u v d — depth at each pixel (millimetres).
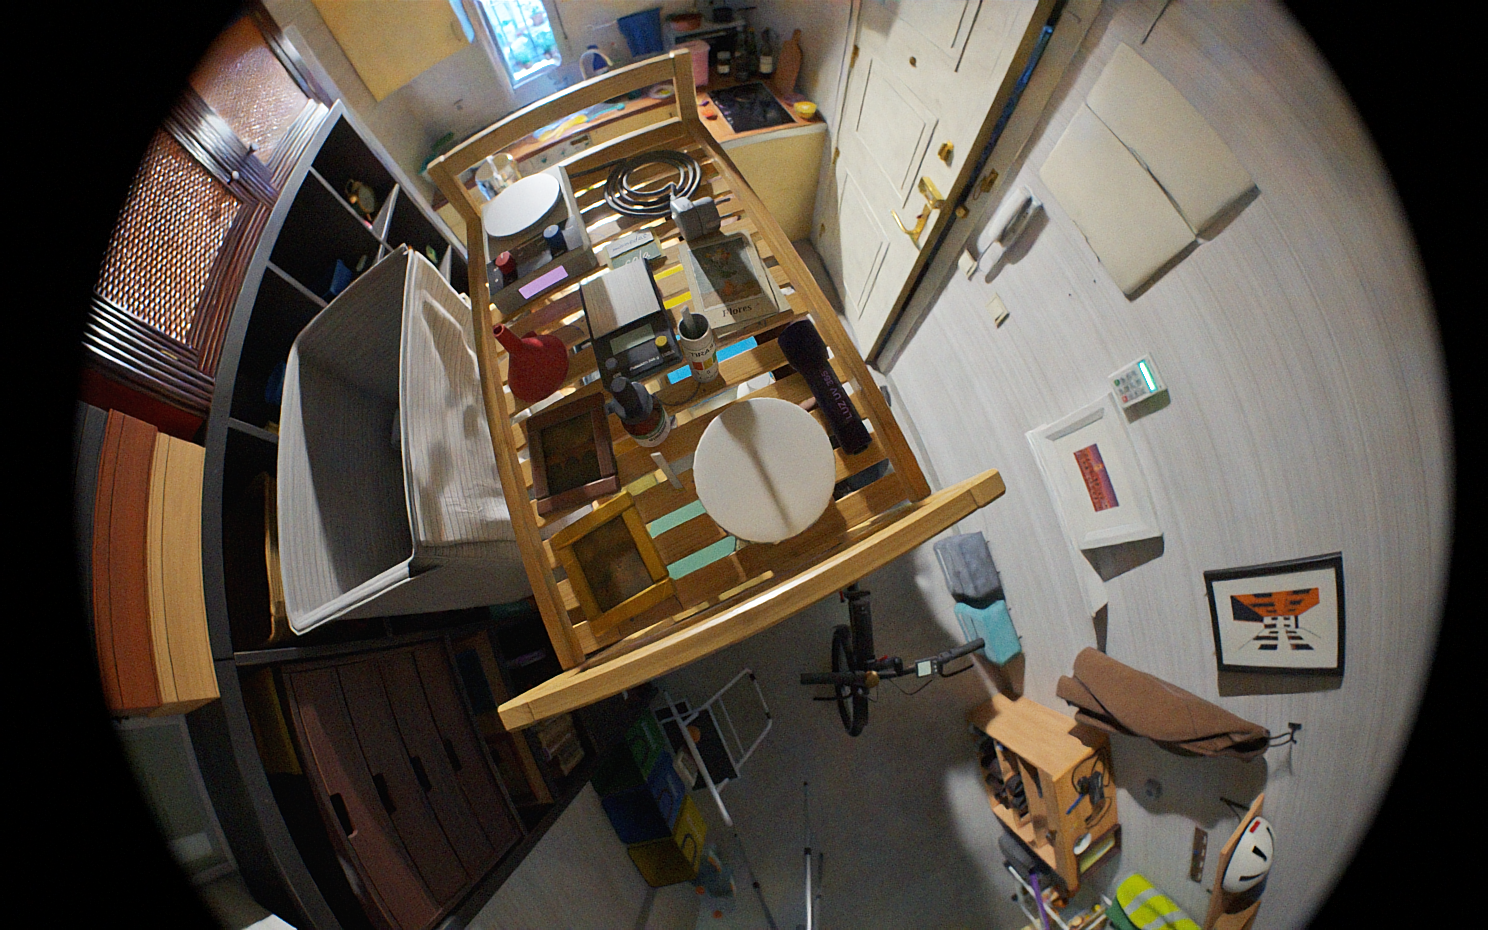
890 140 1188
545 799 772
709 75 1661
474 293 336
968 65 676
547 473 318
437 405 453
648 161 391
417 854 343
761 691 1915
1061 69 490
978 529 1817
